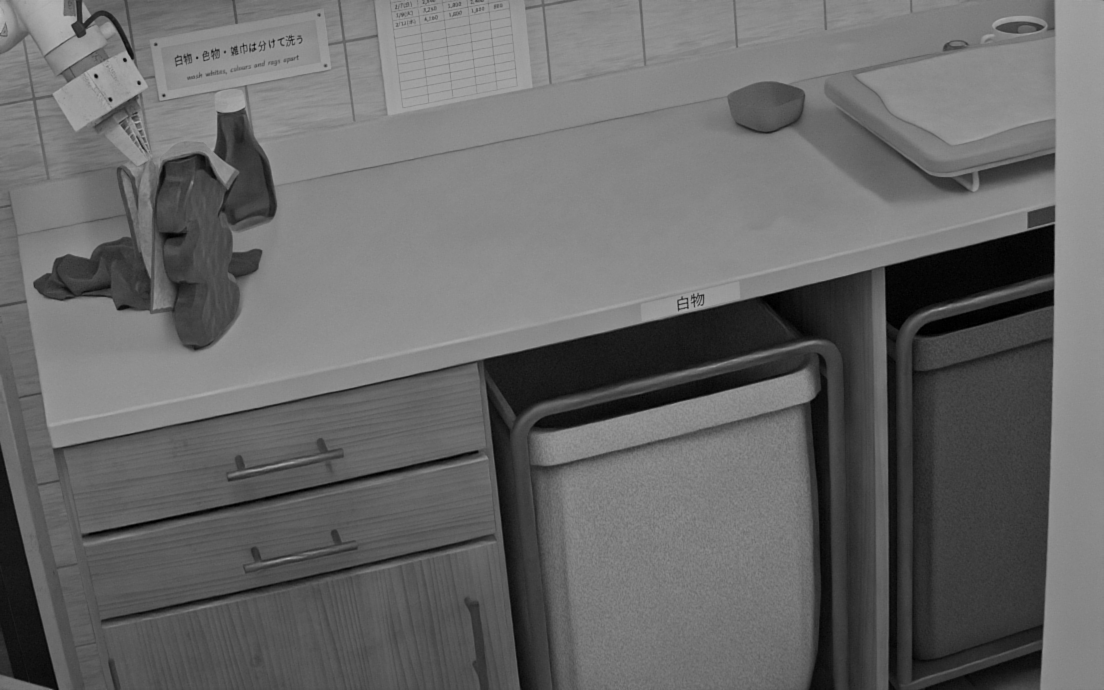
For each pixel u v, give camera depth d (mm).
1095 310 1401
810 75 3054
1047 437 2735
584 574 2581
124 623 2348
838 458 2613
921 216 2539
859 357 2602
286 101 2859
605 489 2557
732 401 2560
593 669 2627
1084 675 1489
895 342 2644
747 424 2593
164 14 2777
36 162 2784
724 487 2607
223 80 2821
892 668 2801
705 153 2822
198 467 2316
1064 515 1490
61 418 2255
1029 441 2727
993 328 2644
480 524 2439
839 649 2708
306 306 2482
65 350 2424
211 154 2370
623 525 2578
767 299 2910
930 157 2534
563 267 2515
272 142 2851
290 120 2868
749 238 2536
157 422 2278
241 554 2363
